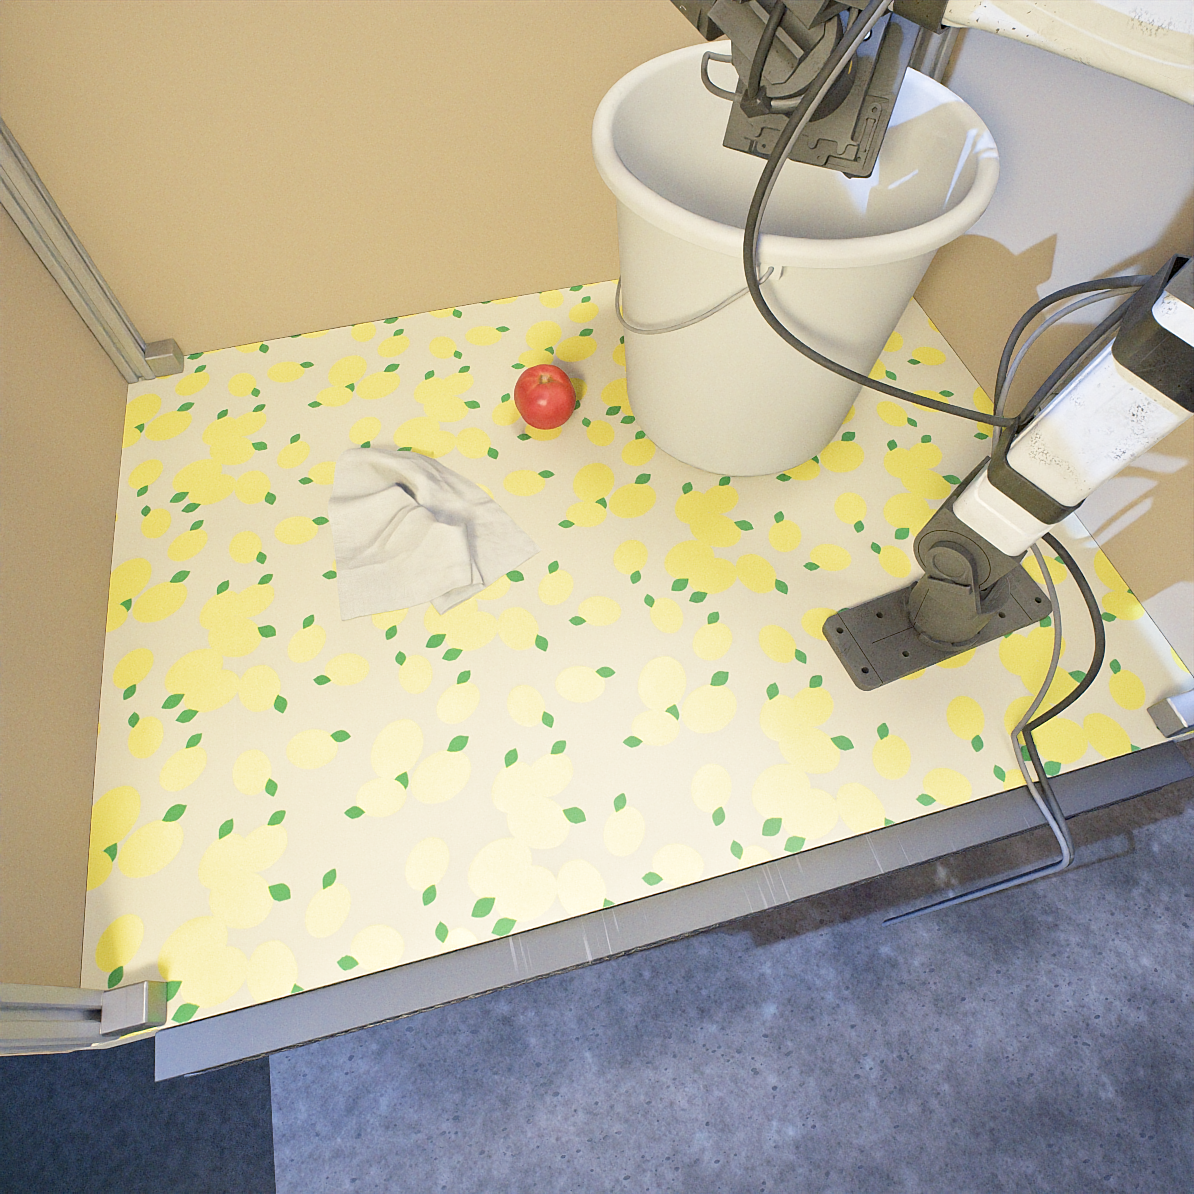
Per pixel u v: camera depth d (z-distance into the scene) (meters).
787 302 0.508
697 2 0.396
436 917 0.512
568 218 0.785
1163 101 0.518
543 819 0.547
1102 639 0.487
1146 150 0.540
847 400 0.644
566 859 0.532
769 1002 1.121
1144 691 0.598
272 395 0.771
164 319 0.761
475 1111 1.050
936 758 0.570
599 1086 1.066
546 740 0.578
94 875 0.525
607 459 0.725
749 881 0.527
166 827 0.543
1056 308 0.657
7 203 0.603
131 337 0.743
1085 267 0.617
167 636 0.625
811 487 0.707
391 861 0.531
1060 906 1.189
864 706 0.592
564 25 0.628
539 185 0.746
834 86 0.402
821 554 0.667
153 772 0.564
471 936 0.506
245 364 0.796
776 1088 1.063
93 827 0.542
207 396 0.771
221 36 0.571
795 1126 1.039
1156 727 0.582
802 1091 1.061
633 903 0.519
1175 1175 1.002
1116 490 0.639
